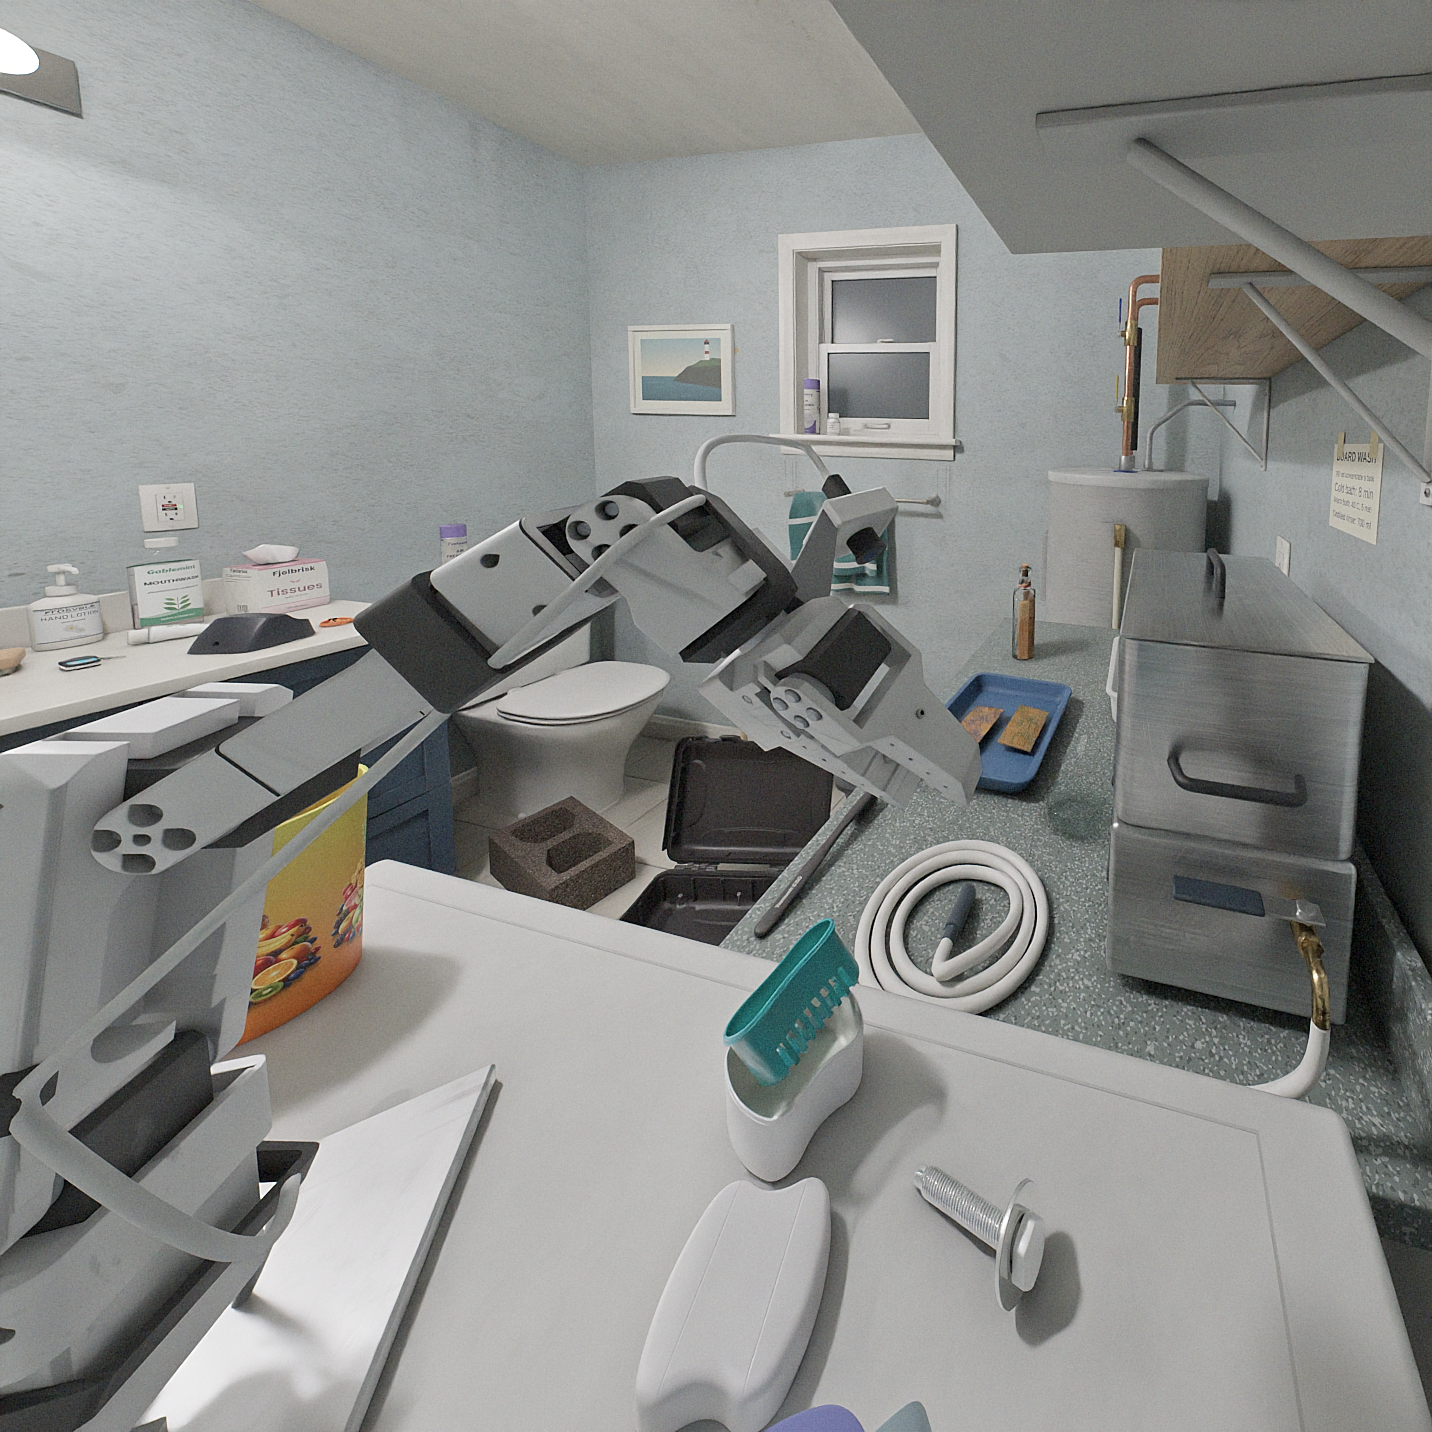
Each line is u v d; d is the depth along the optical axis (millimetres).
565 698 1640
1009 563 1808
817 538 224
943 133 164
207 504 1268
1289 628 399
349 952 320
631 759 2022
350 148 1466
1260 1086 324
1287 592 502
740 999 314
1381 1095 338
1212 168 180
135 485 1177
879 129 1752
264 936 285
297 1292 197
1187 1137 257
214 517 1279
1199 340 645
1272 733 361
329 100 1425
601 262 2071
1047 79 139
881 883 477
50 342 1080
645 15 1304
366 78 1489
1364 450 520
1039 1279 212
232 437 1299
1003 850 520
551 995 313
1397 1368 194
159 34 1182
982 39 126
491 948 340
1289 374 829
